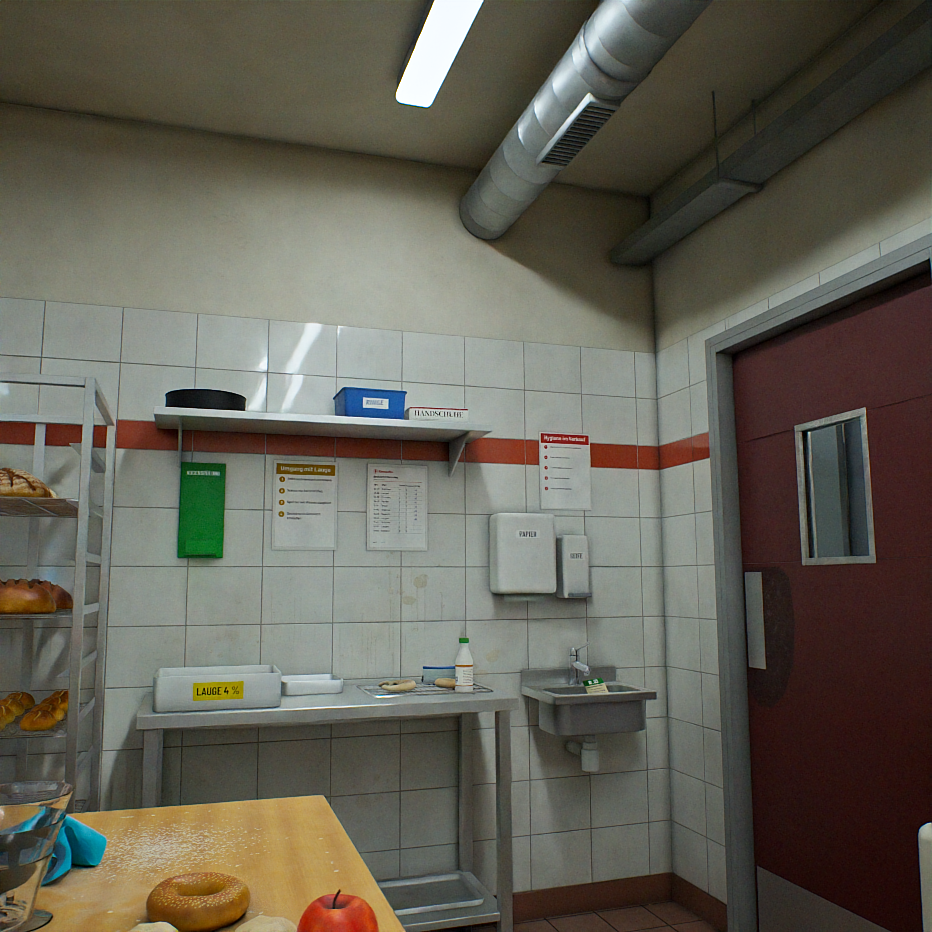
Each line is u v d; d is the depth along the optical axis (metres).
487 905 2.648
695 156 3.292
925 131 2.235
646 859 3.251
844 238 2.517
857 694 2.372
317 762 2.919
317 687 2.740
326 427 2.898
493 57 2.659
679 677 3.287
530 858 3.112
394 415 2.936
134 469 2.857
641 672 3.347
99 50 2.598
